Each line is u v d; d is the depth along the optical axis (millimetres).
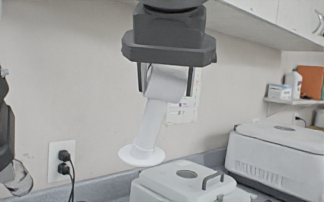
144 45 325
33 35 722
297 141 1022
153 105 414
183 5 274
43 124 774
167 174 790
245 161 1163
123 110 967
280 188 1049
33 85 740
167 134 1146
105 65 890
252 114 1656
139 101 1013
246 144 1163
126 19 922
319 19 1255
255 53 1578
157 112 418
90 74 857
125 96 965
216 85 1346
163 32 312
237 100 1508
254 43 1554
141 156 449
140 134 441
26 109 735
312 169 967
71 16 787
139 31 315
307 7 1194
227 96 1430
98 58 869
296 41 1353
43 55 747
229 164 1222
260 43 1572
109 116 929
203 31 310
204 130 1328
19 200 733
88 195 887
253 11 871
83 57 832
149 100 418
